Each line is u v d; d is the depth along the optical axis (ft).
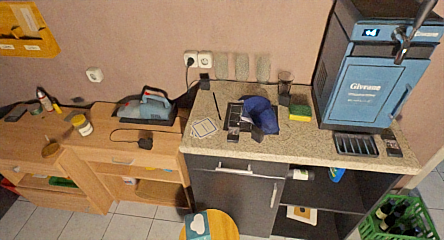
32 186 4.892
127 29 3.560
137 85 4.309
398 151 2.695
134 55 3.866
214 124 3.162
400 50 1.986
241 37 3.386
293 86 3.729
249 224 4.406
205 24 3.330
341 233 4.534
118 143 3.897
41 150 4.027
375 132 2.922
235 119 3.229
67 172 4.193
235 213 4.168
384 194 3.225
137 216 5.389
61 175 4.165
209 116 3.307
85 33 3.714
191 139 3.013
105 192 5.348
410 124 4.020
